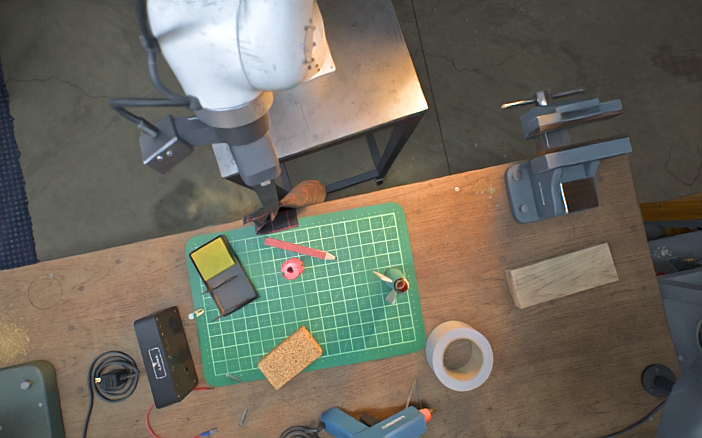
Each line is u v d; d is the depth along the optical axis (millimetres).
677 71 1574
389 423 534
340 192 1549
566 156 524
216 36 229
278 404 631
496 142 1560
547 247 644
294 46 238
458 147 1559
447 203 646
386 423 537
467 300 640
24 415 602
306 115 631
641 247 644
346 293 636
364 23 638
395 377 634
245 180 337
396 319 635
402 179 1553
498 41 1578
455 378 587
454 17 1581
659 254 1064
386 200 646
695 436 223
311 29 255
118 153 1553
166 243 642
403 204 646
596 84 1572
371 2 639
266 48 230
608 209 647
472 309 639
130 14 1577
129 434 629
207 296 635
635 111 1568
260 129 324
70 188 1546
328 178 1552
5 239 1533
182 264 640
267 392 632
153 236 1539
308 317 635
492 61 1574
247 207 1544
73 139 1555
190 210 1543
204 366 631
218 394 632
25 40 1571
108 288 638
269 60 237
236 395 632
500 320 638
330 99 632
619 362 636
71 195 1545
